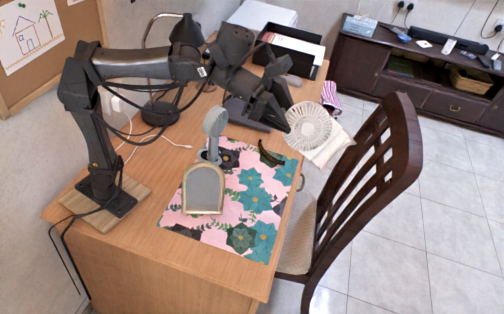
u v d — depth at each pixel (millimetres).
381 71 2764
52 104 883
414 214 2113
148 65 670
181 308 1120
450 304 1714
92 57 664
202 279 926
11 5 674
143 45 1094
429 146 2637
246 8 2087
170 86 698
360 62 2762
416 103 2842
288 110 721
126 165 1103
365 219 973
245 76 691
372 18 2921
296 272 1259
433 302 1710
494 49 2789
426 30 2721
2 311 940
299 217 1415
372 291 1708
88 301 1412
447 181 2374
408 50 2577
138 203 998
